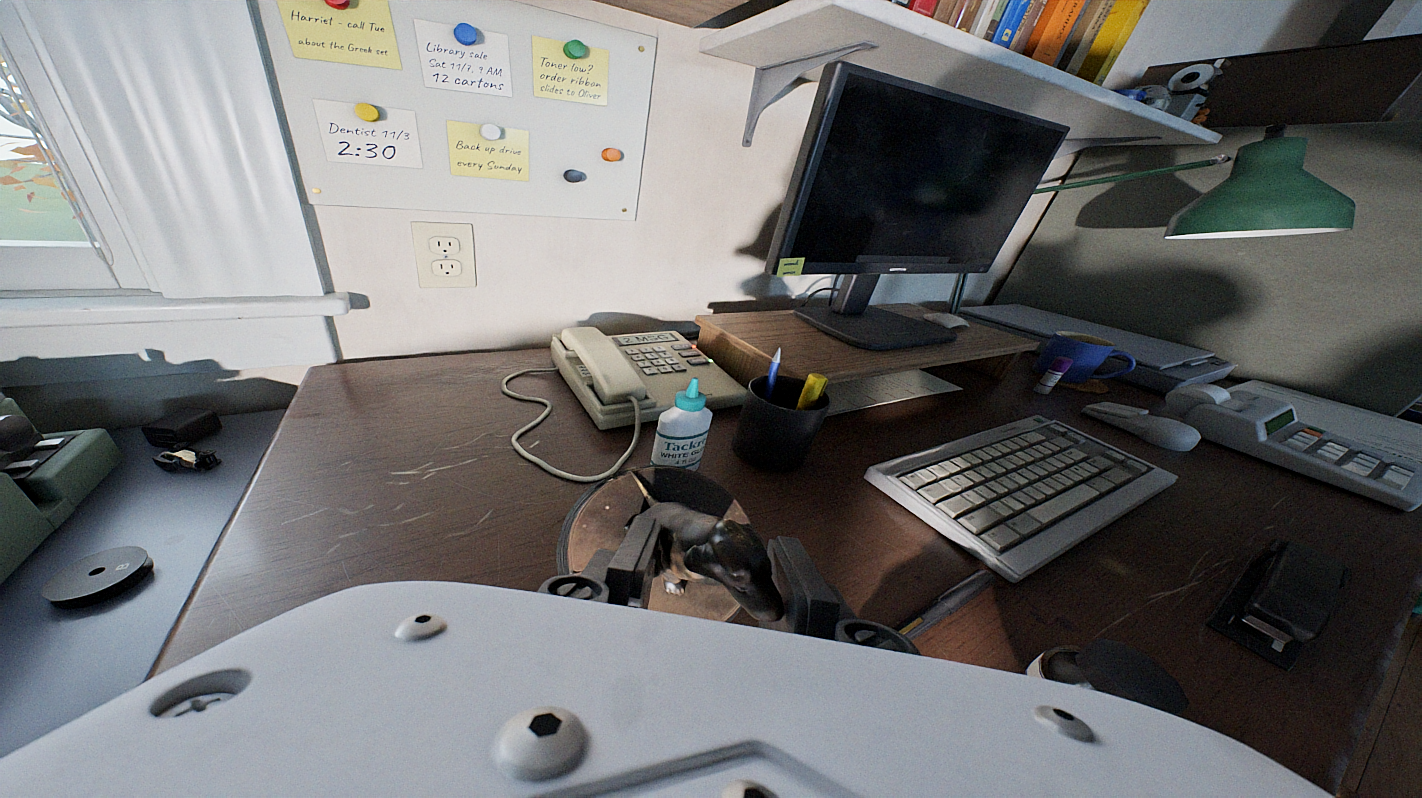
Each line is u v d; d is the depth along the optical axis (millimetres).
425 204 537
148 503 409
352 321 578
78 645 293
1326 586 315
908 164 534
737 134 666
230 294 495
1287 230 598
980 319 987
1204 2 958
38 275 457
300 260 503
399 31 447
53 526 364
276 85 431
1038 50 535
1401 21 984
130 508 402
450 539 325
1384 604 350
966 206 623
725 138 661
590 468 418
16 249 441
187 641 243
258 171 451
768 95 624
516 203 580
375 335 600
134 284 492
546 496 377
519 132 537
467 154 527
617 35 528
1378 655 306
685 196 684
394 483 374
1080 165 1024
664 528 118
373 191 508
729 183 704
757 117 652
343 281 550
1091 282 1029
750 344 568
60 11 351
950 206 609
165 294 472
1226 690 272
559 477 402
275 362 551
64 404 498
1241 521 435
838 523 379
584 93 545
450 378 563
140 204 426
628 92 566
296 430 431
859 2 401
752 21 482
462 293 619
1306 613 290
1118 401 700
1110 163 979
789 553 103
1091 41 565
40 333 446
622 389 475
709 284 796
